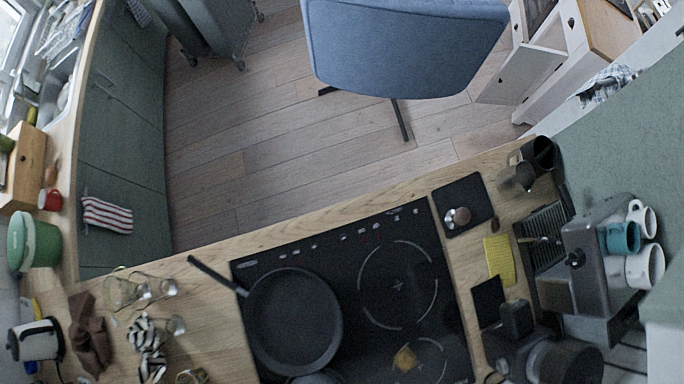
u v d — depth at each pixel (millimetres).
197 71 1923
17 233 508
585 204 561
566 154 606
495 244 653
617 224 319
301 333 618
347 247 669
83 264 775
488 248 652
